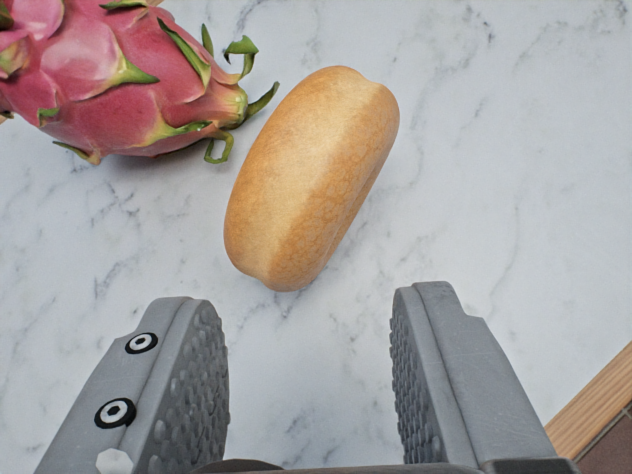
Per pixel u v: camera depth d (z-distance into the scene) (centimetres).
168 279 23.8
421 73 25.6
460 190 23.8
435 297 8.6
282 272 16.5
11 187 25.6
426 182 24.1
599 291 22.2
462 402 6.4
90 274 24.1
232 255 17.3
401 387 9.7
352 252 23.5
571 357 21.6
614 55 25.0
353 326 22.6
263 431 21.7
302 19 26.9
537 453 5.7
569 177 23.6
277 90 25.9
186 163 25.2
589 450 87.6
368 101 15.8
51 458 6.1
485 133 24.5
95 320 23.5
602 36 25.3
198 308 9.2
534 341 21.9
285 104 15.6
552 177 23.7
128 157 25.6
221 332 10.8
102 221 24.8
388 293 22.9
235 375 22.4
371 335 22.4
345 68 17.1
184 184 25.0
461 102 25.0
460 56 25.6
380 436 21.4
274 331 22.8
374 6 26.8
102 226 24.7
